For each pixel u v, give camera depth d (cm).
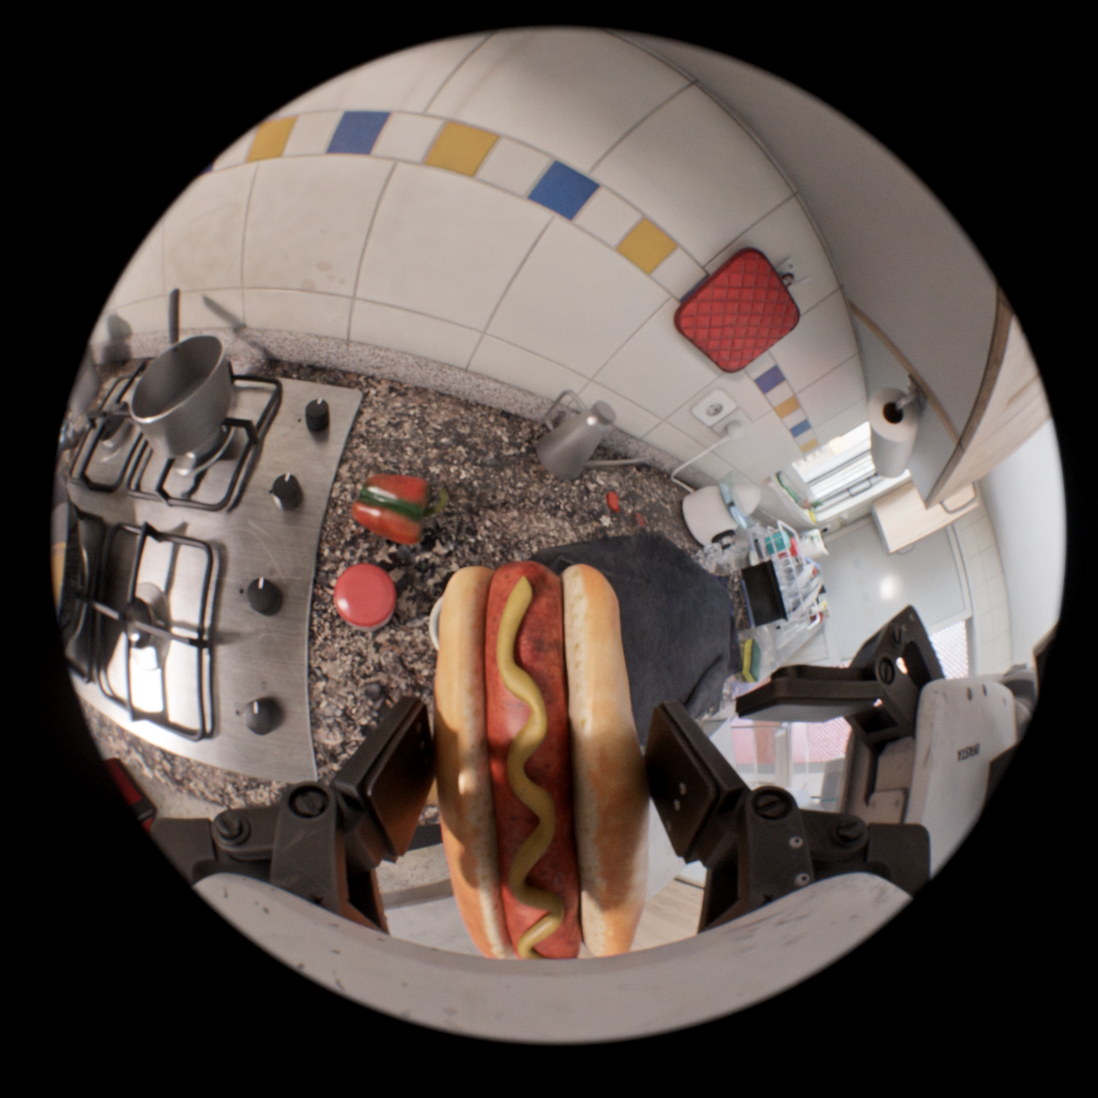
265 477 23.8
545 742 6.1
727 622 65.6
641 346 41.1
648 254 26.4
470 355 40.0
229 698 14.2
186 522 15.7
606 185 17.7
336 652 23.9
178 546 14.5
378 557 30.2
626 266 28.3
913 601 98.4
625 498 59.9
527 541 42.7
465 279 28.3
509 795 5.5
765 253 22.6
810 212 13.3
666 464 71.0
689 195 17.5
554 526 46.6
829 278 22.2
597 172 16.0
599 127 10.2
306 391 29.6
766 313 29.9
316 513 26.9
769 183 12.1
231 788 9.5
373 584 23.8
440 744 6.3
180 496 15.5
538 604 7.4
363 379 36.3
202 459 18.0
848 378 41.0
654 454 66.7
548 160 14.5
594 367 45.0
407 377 39.5
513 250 25.5
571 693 7.1
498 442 46.7
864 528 138.6
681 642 52.8
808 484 104.2
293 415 27.8
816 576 110.6
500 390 45.6
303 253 16.5
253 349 23.8
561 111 8.1
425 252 23.3
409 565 32.1
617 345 41.0
